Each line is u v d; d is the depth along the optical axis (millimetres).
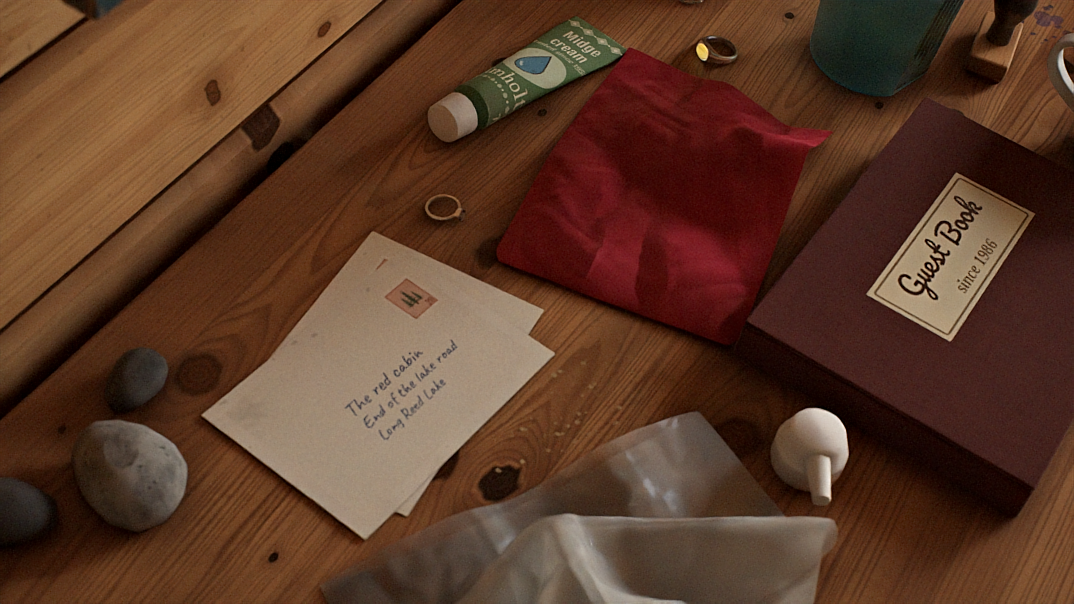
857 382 766
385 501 716
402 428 743
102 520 692
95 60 680
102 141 716
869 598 717
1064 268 836
